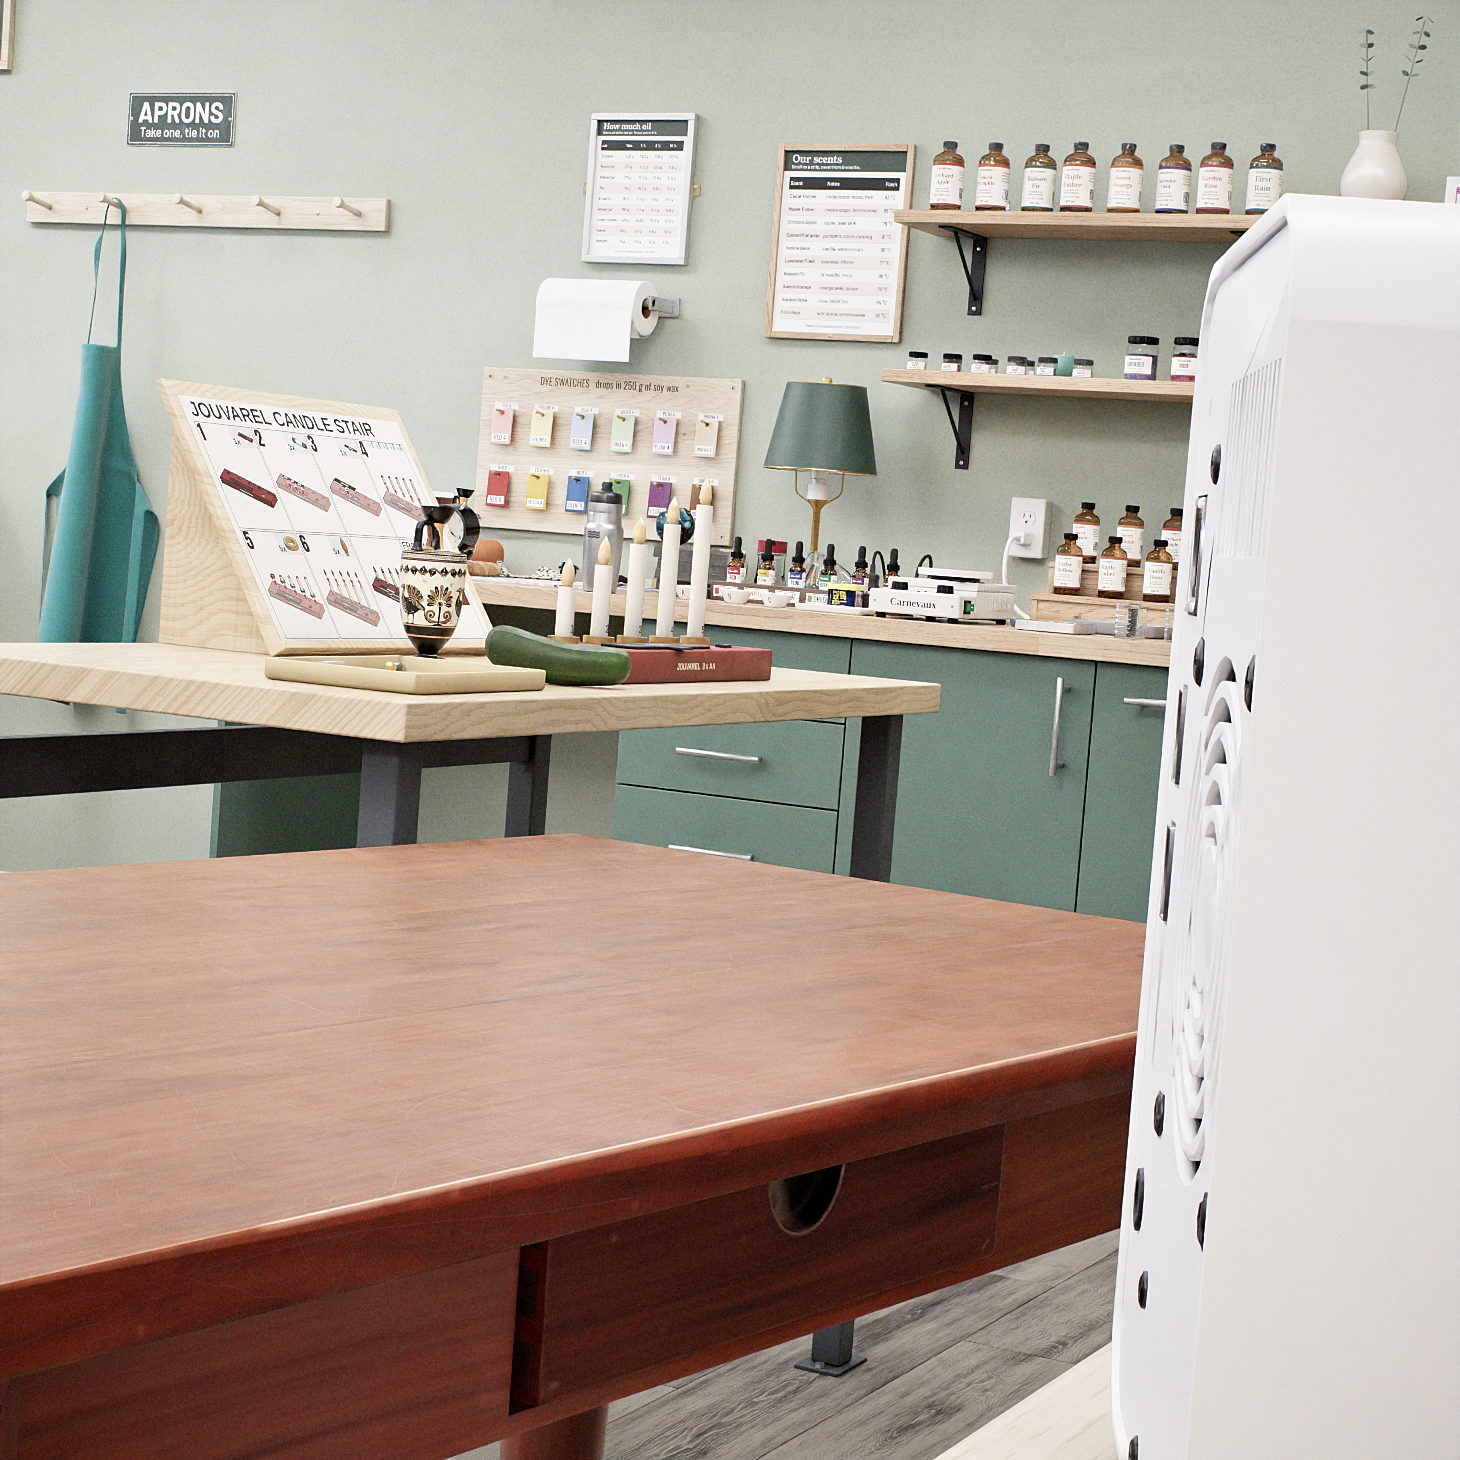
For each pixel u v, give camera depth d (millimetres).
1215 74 5262
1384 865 300
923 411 5550
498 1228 1104
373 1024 1396
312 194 6199
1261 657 299
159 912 1712
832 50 5617
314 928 1695
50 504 6560
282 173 6234
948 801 4818
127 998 1416
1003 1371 3551
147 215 6385
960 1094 1393
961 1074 1392
